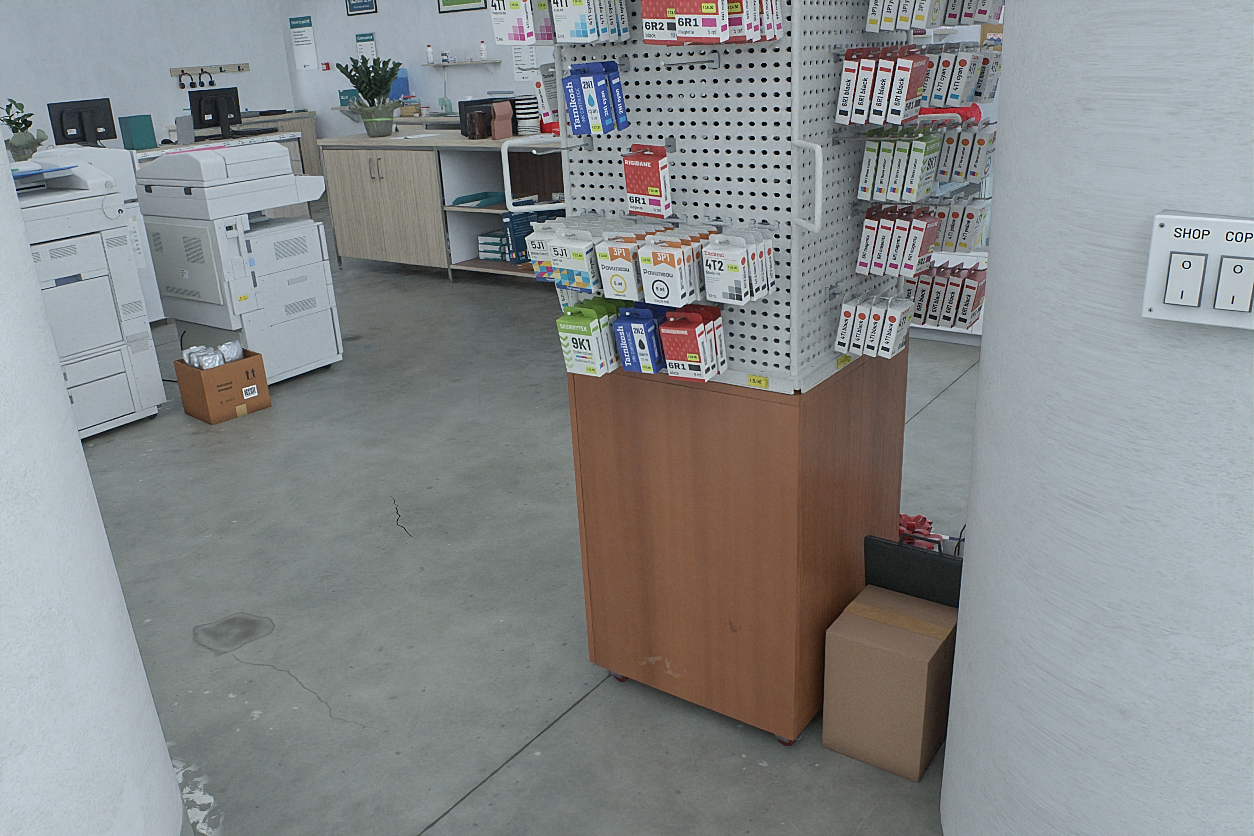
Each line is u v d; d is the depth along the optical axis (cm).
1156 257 109.8
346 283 684.3
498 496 342.2
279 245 456.5
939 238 197.5
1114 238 118.7
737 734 218.1
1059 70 122.0
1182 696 127.5
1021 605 146.9
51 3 943.0
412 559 302.3
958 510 314.3
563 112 190.7
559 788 204.8
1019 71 132.0
